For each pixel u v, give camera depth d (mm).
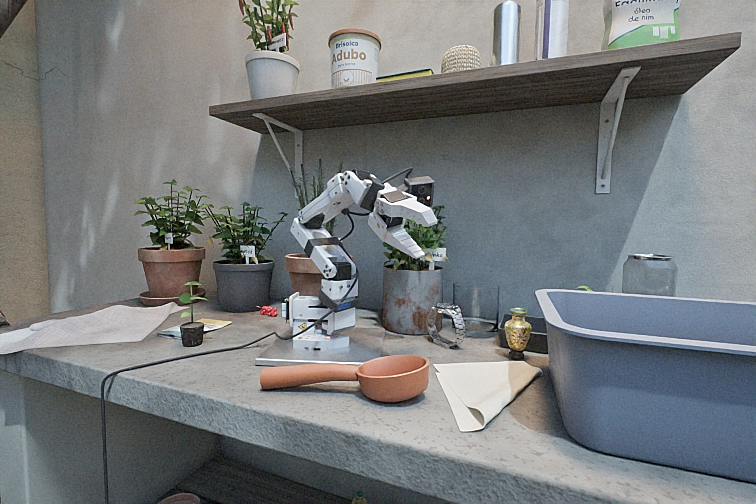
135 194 1226
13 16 853
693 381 304
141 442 903
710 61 535
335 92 720
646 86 632
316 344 577
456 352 610
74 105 1316
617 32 592
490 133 796
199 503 819
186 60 1107
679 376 307
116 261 1283
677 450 317
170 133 1150
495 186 799
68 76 1319
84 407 780
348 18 903
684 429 313
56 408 733
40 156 1404
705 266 672
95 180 1299
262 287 874
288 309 618
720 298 666
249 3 1009
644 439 324
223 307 865
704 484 303
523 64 592
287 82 835
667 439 318
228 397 441
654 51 528
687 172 673
